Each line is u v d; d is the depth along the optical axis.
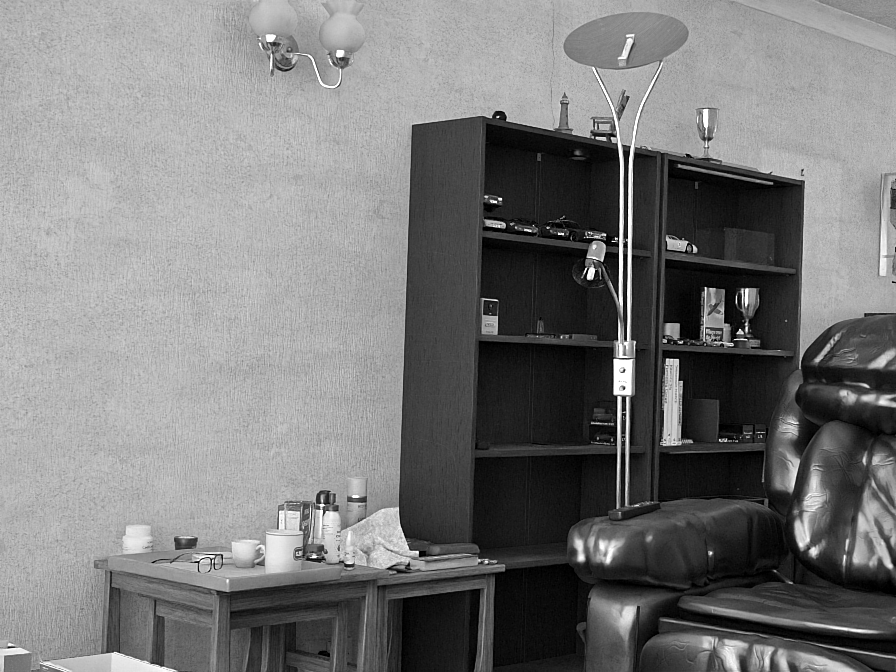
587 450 4.451
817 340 3.943
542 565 4.315
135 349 3.665
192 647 3.790
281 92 3.975
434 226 4.223
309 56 3.982
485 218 4.244
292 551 3.323
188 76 3.767
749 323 5.363
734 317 5.410
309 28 4.040
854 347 3.825
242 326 3.892
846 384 3.834
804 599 3.492
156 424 3.710
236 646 3.887
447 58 4.406
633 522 3.487
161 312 3.717
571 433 4.784
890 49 6.188
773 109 5.604
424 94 4.342
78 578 3.560
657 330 4.677
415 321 4.262
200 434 3.802
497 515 4.547
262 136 3.932
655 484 4.663
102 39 3.594
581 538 3.470
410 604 4.231
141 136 3.672
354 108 4.154
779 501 4.026
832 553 3.686
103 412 3.604
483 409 4.500
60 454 3.524
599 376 4.786
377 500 4.227
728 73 5.400
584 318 4.824
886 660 3.032
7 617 3.432
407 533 4.251
